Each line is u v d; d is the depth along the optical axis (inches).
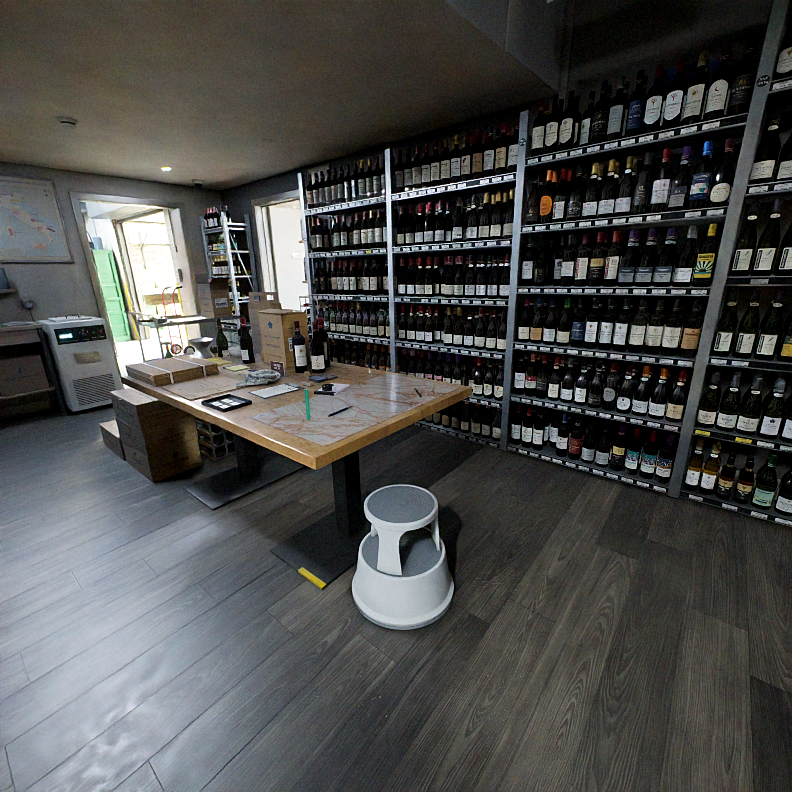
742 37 80.06
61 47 75.82
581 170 91.52
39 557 80.07
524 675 54.28
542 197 96.98
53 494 103.14
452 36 75.28
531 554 76.77
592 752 45.66
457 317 120.96
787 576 70.03
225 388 81.95
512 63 85.97
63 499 100.67
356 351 153.90
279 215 201.53
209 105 102.95
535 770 44.17
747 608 63.88
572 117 89.32
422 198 126.45
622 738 46.92
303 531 84.29
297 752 46.40
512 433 117.79
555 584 69.46
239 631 62.14
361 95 99.36
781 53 67.95
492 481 103.10
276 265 204.97
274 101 101.49
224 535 84.92
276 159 153.47
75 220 166.78
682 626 60.99
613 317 93.92
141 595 69.73
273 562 76.60
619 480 100.35
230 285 202.87
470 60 84.17
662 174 81.44
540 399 109.02
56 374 162.50
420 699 51.63
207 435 117.10
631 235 87.95
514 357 120.97
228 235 191.53
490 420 122.37
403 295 131.46
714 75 73.64
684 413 93.15
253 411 68.70
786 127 79.22
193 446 113.65
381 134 128.35
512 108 109.80
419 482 103.61
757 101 70.20
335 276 149.70
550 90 99.86
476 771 44.21
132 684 54.69
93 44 75.03
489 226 107.96
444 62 84.65
